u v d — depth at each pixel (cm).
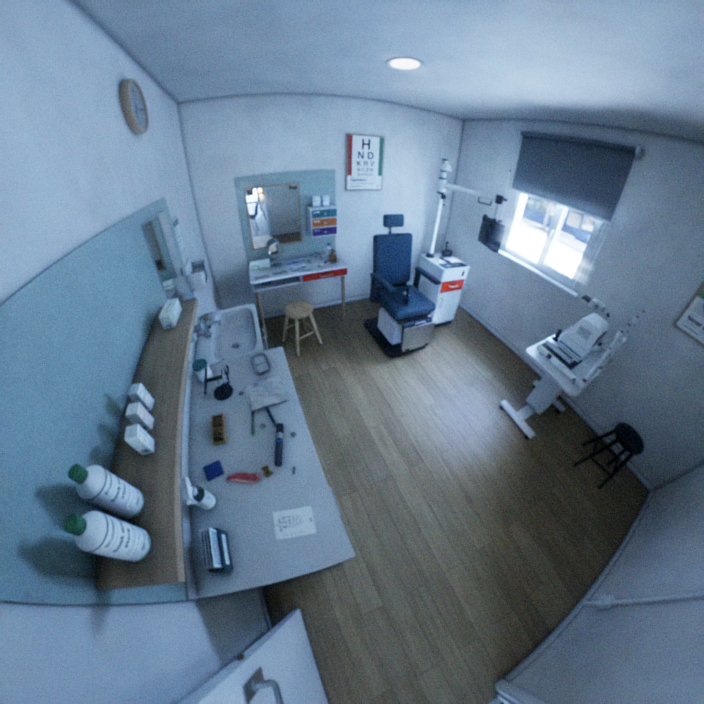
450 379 235.0
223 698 19.0
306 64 108.6
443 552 119.5
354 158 226.9
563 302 192.1
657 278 106.8
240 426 102.5
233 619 62.2
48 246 34.8
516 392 217.9
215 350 151.3
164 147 117.1
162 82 96.2
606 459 147.8
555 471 150.2
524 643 68.6
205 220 215.8
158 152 107.1
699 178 62.1
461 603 93.9
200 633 42.3
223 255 245.3
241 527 69.8
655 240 101.7
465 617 87.2
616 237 129.4
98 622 20.1
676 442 99.0
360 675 68.5
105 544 22.9
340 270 259.7
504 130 187.9
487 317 296.9
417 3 47.9
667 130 64.8
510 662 62.7
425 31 65.6
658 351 113.5
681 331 95.6
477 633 79.0
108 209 60.4
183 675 27.4
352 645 81.2
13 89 17.3
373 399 218.6
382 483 159.7
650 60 30.5
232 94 151.0
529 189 185.3
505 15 43.2
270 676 35.3
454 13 49.7
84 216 47.8
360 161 230.8
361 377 238.9
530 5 34.6
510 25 47.7
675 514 70.8
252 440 97.5
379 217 282.2
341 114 194.3
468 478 157.5
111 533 24.6
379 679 66.4
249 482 82.5
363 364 252.3
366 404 214.5
